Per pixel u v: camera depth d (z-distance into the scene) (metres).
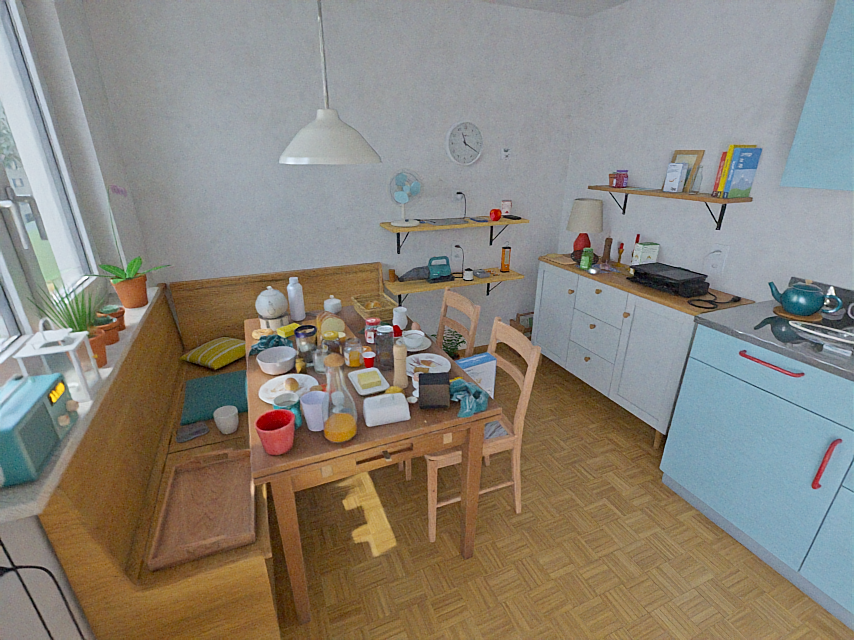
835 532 1.423
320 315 1.987
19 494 0.795
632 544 1.781
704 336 1.747
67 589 1.022
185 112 2.156
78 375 1.059
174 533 1.292
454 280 2.915
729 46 2.052
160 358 2.006
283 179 2.445
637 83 2.540
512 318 3.493
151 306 1.812
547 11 2.701
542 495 2.034
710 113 2.179
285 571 1.665
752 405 1.611
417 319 3.136
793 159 1.597
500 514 1.928
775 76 1.898
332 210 2.615
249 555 1.197
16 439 0.779
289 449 1.211
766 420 1.573
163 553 1.227
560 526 1.866
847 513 1.385
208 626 1.217
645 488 2.078
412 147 2.671
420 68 2.524
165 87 2.089
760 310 1.807
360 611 1.521
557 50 2.822
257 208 2.445
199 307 2.466
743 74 2.014
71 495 1.026
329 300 2.206
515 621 1.489
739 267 2.159
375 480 2.125
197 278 2.451
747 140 2.040
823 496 1.440
